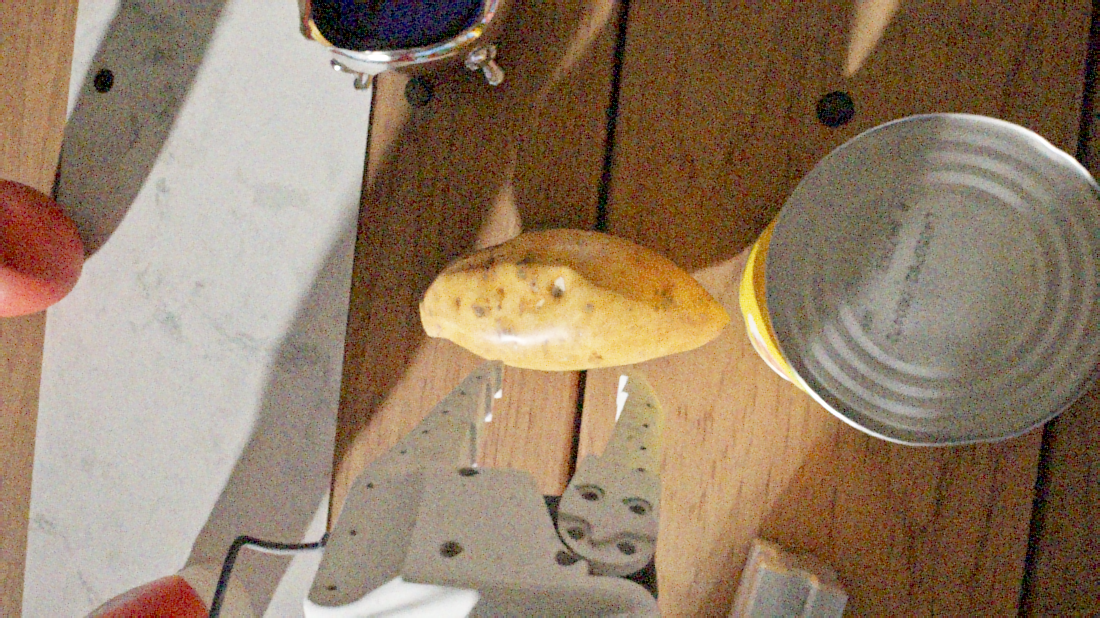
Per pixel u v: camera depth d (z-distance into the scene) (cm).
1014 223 14.1
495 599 11.0
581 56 26.6
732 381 25.2
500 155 27.3
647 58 26.0
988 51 23.2
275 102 29.6
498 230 27.3
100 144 31.9
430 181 28.0
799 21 24.7
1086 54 22.6
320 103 29.1
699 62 25.5
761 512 24.9
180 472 30.7
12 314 29.8
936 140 14.5
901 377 14.6
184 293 30.7
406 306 28.2
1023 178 14.1
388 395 28.4
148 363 31.1
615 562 11.8
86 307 32.0
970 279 14.3
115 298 31.6
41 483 32.6
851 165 14.9
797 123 24.7
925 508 23.6
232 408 30.0
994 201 14.2
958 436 14.4
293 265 29.4
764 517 24.9
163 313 30.9
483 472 13.5
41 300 29.4
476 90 27.6
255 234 29.8
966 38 23.4
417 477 13.4
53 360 32.4
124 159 31.5
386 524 12.7
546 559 11.5
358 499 13.5
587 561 11.8
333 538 12.6
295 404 29.3
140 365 31.2
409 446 15.8
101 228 31.8
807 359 15.1
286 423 29.4
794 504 24.6
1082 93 22.7
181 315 30.7
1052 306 14.0
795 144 24.7
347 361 28.9
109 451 31.6
